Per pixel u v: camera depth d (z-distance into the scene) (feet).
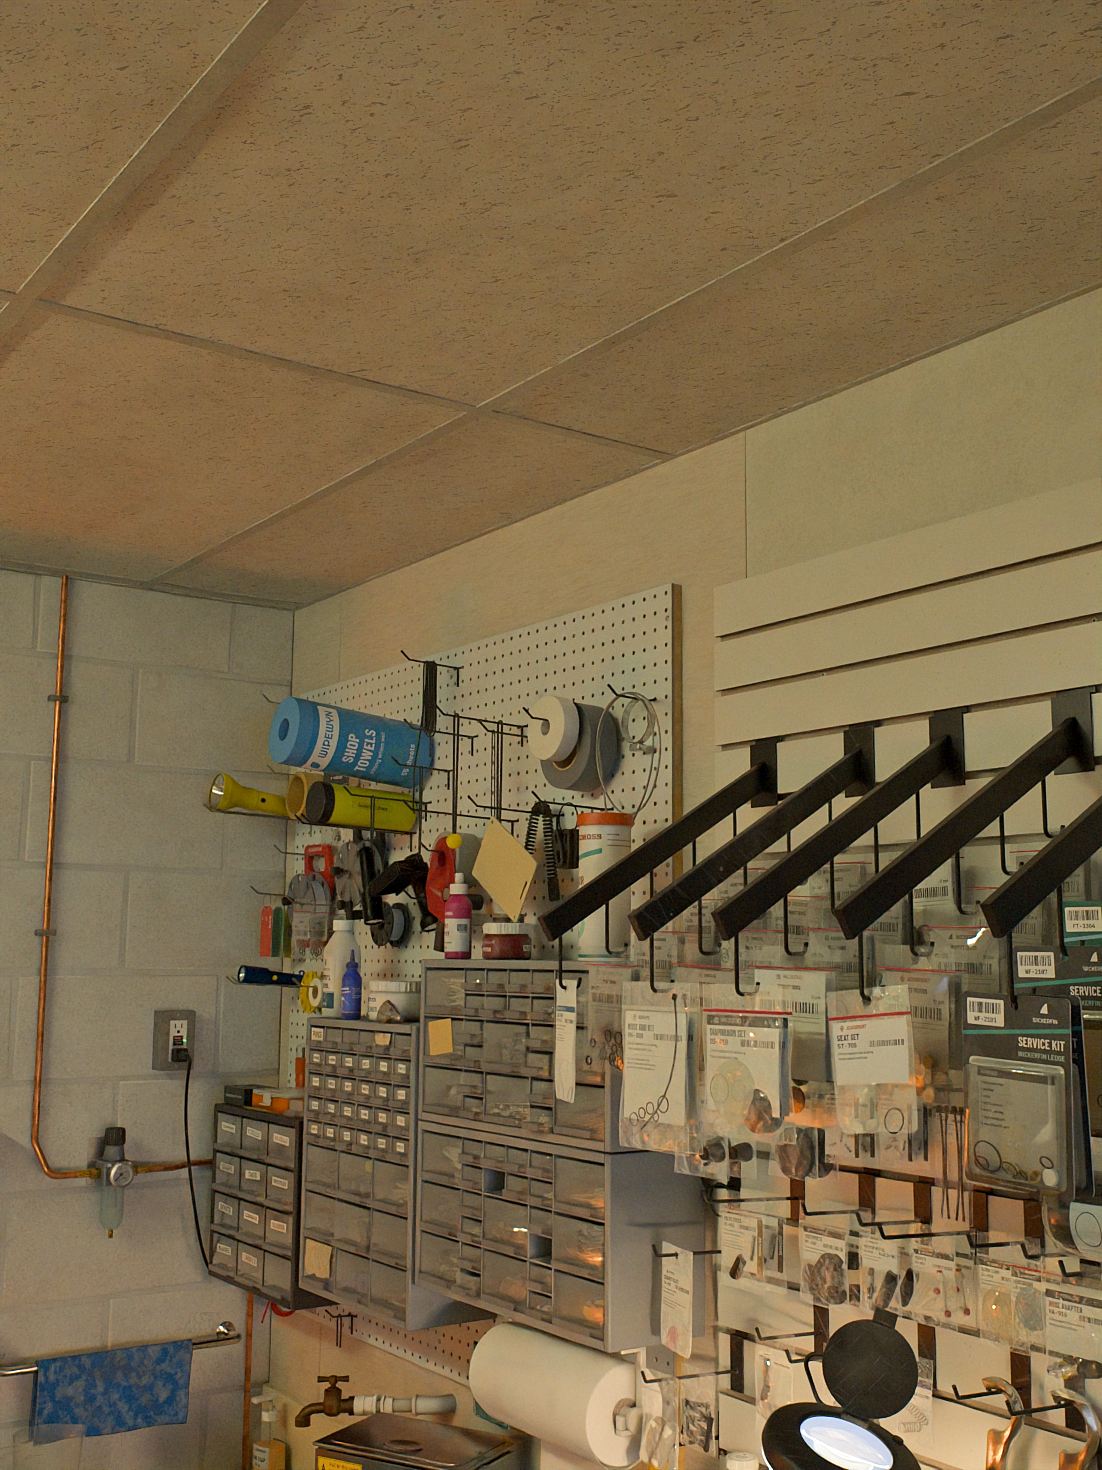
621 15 4.006
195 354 6.292
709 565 7.246
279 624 10.871
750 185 4.881
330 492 8.124
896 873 4.815
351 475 7.833
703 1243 6.745
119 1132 9.604
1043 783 5.304
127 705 10.175
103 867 9.967
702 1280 6.719
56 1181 9.572
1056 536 5.569
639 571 7.686
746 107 4.434
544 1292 6.810
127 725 10.160
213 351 6.259
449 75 4.285
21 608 9.848
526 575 8.525
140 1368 9.445
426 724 8.761
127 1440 9.645
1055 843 4.413
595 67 4.241
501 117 4.497
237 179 4.869
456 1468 7.329
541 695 8.182
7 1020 9.516
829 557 6.509
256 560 9.568
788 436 6.877
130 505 8.417
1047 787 5.505
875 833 5.613
